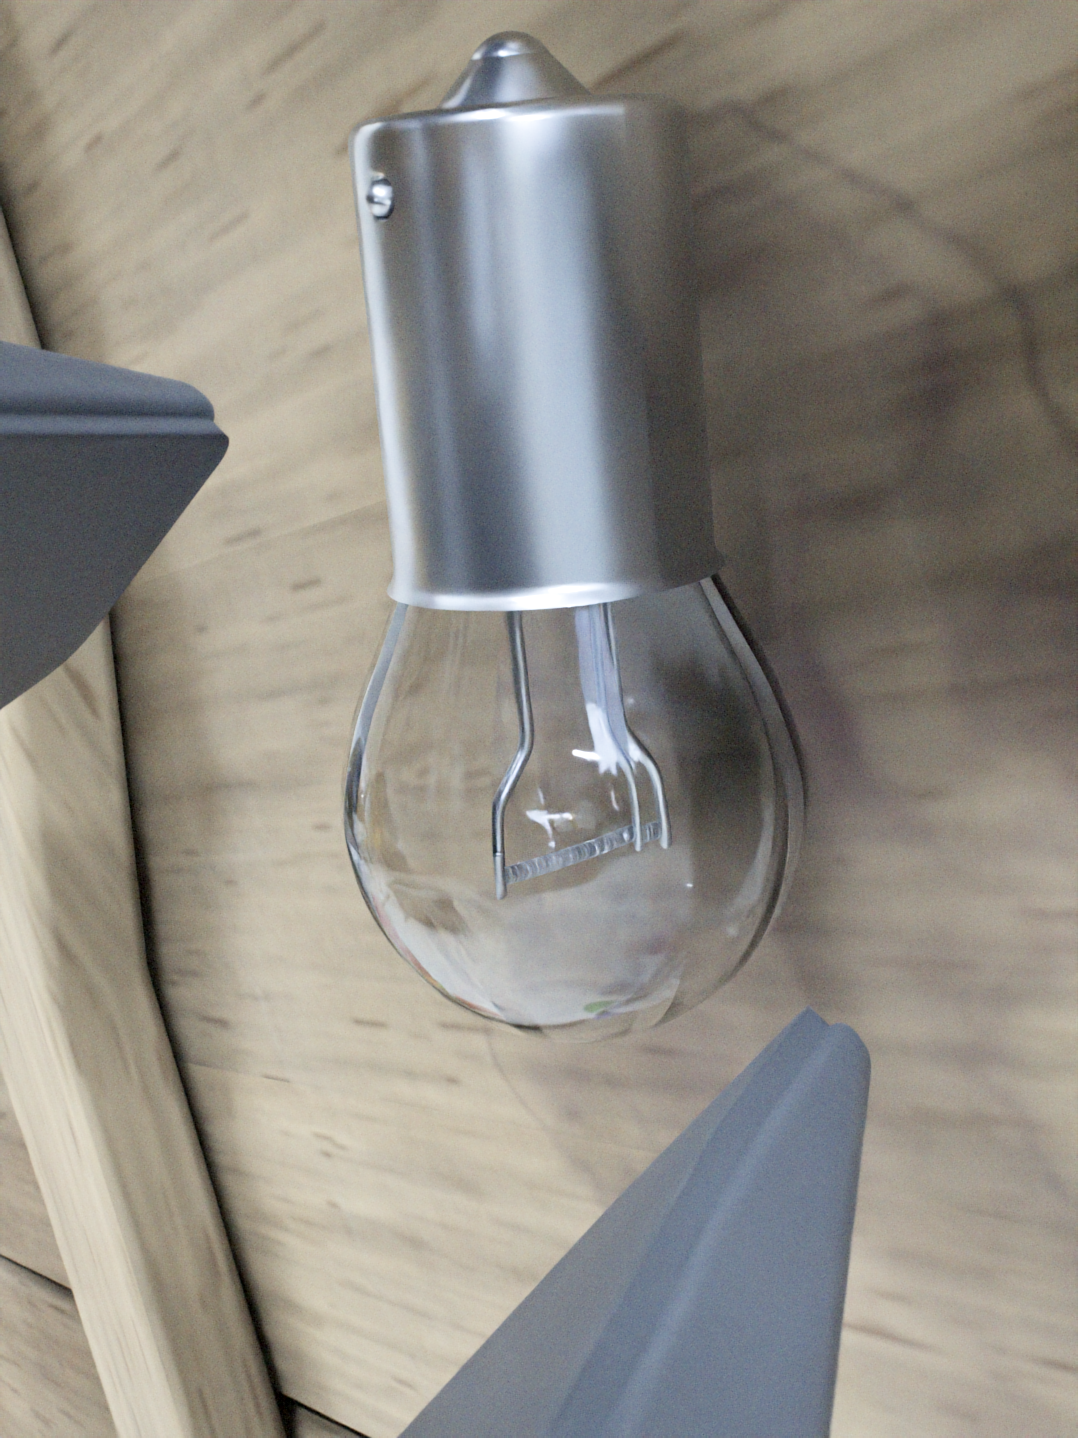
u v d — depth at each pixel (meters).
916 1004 0.101
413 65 0.109
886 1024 0.103
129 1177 0.184
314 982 0.159
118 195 0.142
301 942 0.159
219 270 0.134
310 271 0.124
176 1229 0.187
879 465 0.090
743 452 0.098
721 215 0.093
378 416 0.090
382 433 0.090
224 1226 0.193
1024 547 0.085
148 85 0.133
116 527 0.070
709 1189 0.052
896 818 0.097
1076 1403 0.101
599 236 0.083
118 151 0.140
